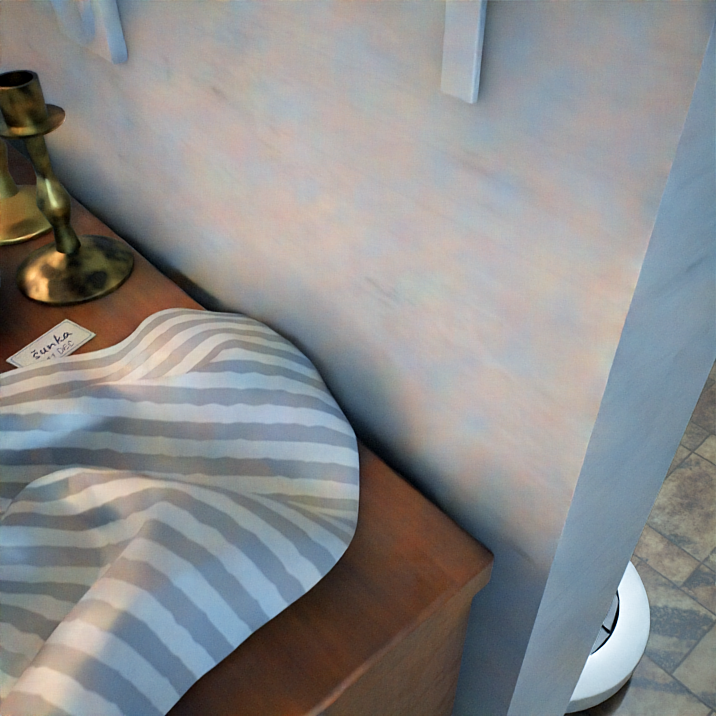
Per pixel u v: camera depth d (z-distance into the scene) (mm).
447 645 440
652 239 253
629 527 470
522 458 363
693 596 1235
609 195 255
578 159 258
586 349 297
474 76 268
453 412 390
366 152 344
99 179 635
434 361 381
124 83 508
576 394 313
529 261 298
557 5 237
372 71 316
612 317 279
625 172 246
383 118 324
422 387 402
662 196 240
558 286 292
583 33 234
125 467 414
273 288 481
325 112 354
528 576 409
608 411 318
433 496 449
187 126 467
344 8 311
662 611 1216
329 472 412
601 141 248
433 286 353
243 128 417
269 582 334
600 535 427
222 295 550
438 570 375
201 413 410
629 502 434
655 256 263
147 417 414
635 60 226
